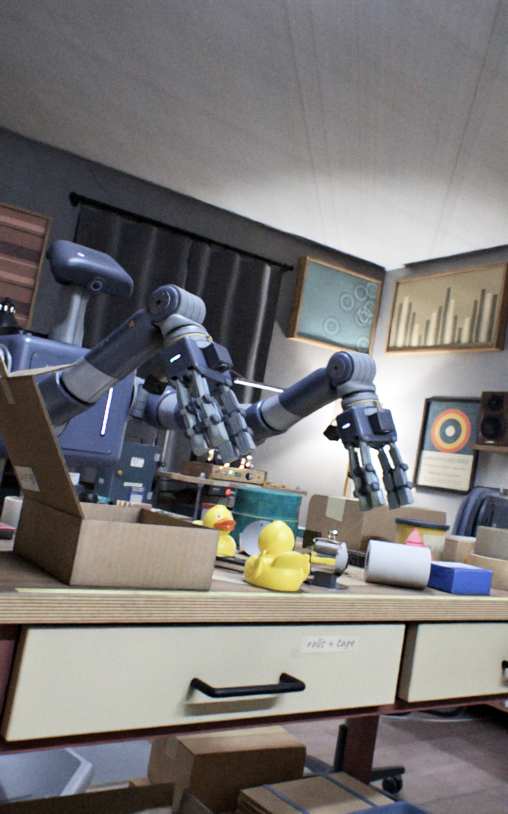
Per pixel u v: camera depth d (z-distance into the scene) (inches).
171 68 101.32
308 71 97.37
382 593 36.24
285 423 54.01
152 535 29.05
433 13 82.10
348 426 47.37
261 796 55.12
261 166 130.05
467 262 162.48
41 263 130.93
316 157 123.31
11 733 25.03
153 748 64.66
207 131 119.16
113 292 62.39
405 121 107.12
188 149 127.10
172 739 62.03
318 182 133.68
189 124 117.54
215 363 38.99
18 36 98.51
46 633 25.71
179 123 117.67
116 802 38.67
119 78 106.00
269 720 32.26
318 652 32.68
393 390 172.45
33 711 25.46
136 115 116.93
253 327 156.54
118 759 88.02
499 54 87.98
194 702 29.10
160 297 41.51
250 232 159.78
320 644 32.74
